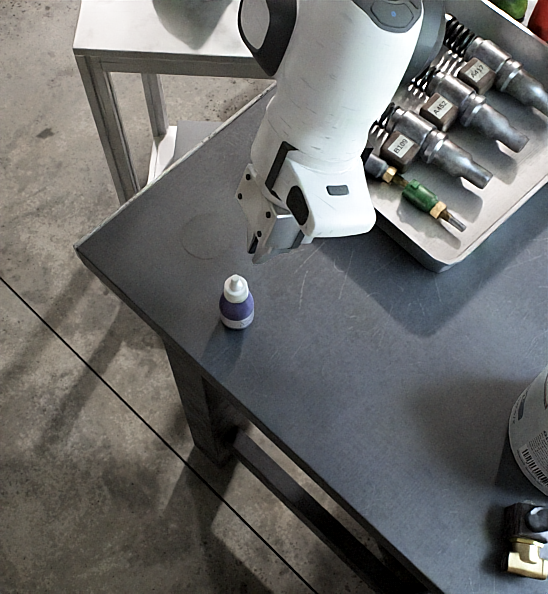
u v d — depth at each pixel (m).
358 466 0.765
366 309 0.840
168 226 0.879
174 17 1.190
